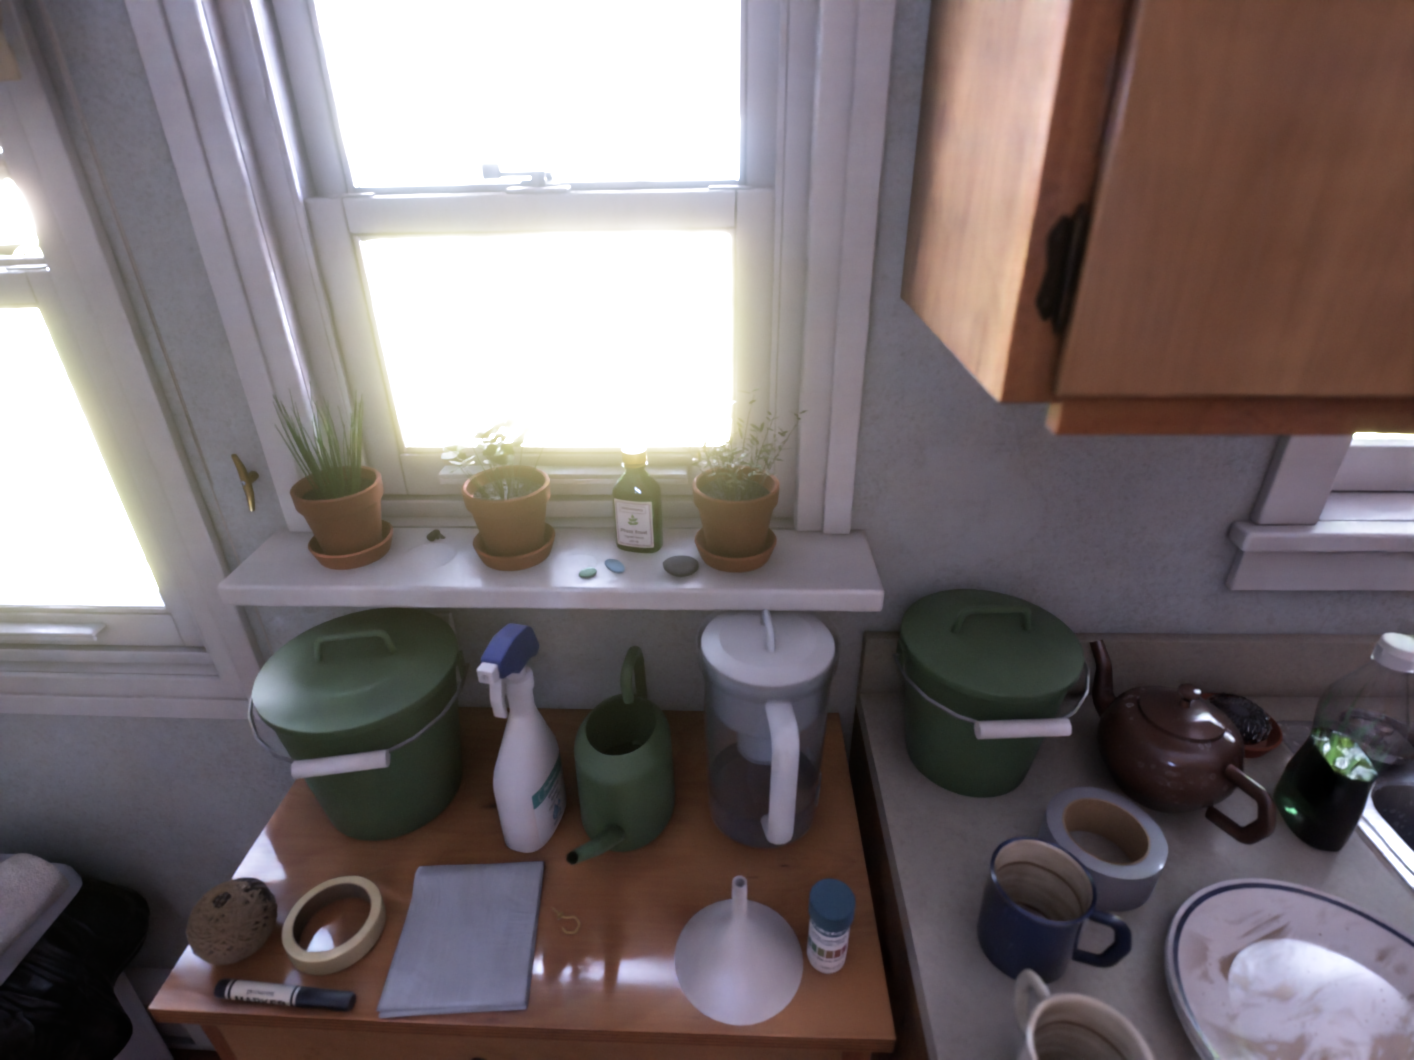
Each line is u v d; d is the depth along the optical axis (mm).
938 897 725
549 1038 681
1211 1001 613
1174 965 631
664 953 732
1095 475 842
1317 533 829
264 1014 685
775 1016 678
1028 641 784
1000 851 661
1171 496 851
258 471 884
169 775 1147
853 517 881
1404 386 446
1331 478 815
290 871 818
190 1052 1434
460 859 830
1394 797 838
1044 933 608
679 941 740
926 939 688
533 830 818
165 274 775
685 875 808
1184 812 796
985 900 658
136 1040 1276
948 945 682
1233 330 435
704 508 776
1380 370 442
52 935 1086
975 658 763
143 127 708
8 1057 990
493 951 731
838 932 678
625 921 762
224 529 925
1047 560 898
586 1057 718
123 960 1161
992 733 724
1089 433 482
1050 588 917
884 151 694
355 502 791
